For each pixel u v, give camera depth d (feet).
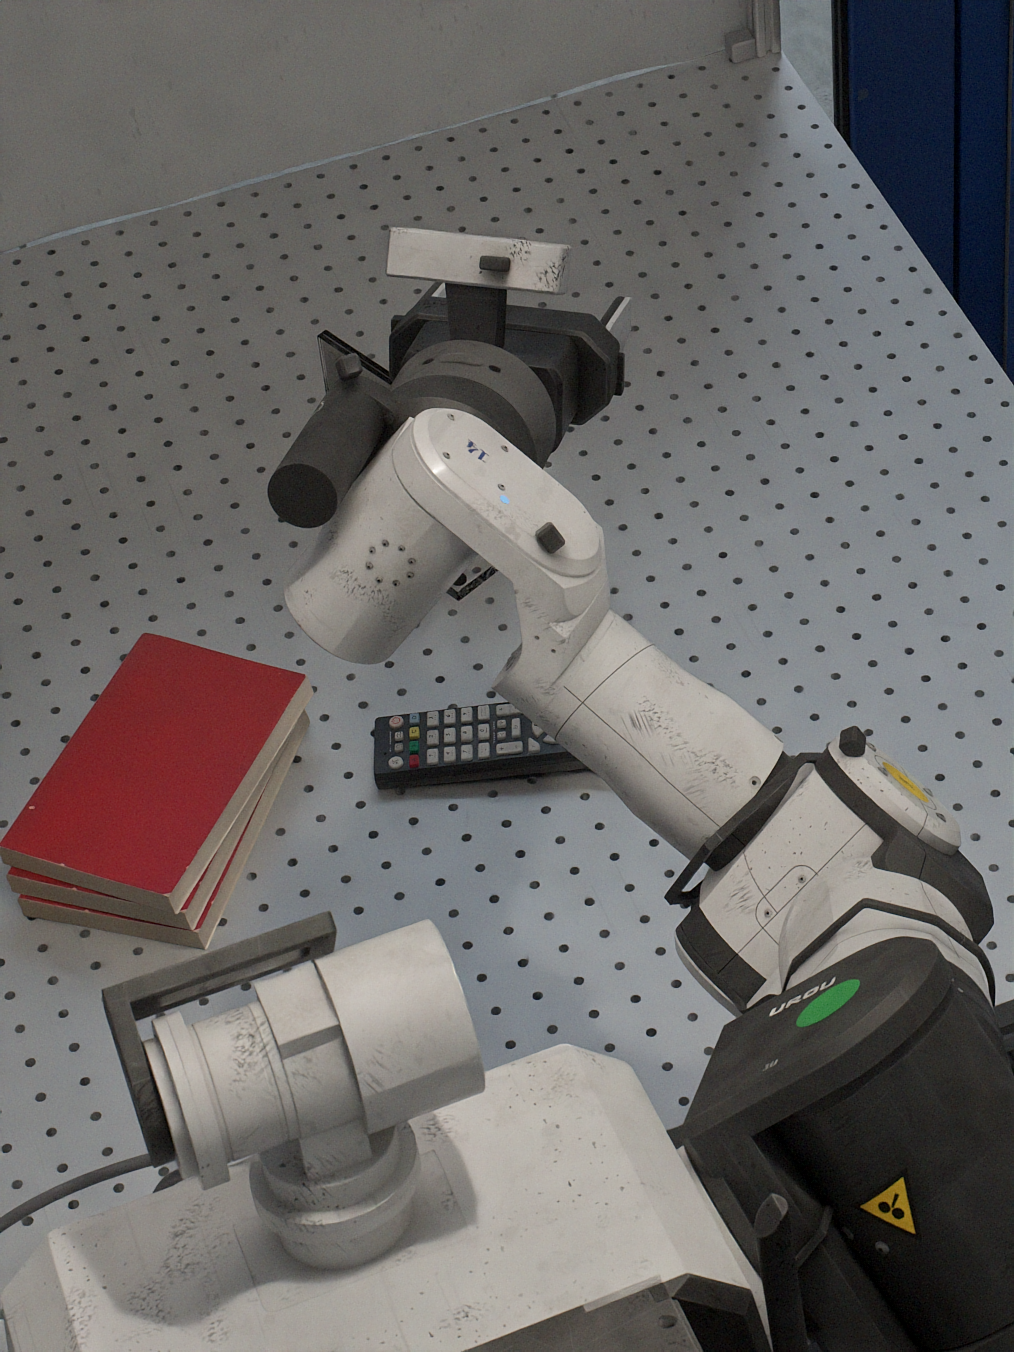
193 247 8.135
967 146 9.597
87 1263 4.205
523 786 6.867
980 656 7.105
